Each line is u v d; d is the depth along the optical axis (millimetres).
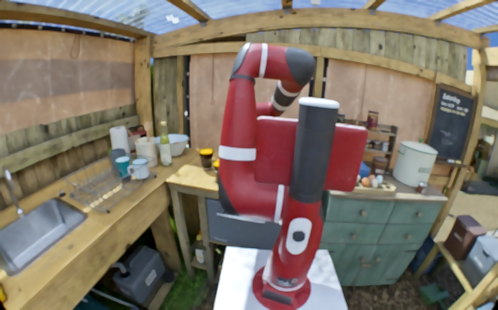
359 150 389
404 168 967
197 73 1359
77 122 911
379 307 930
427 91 1037
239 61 481
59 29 643
